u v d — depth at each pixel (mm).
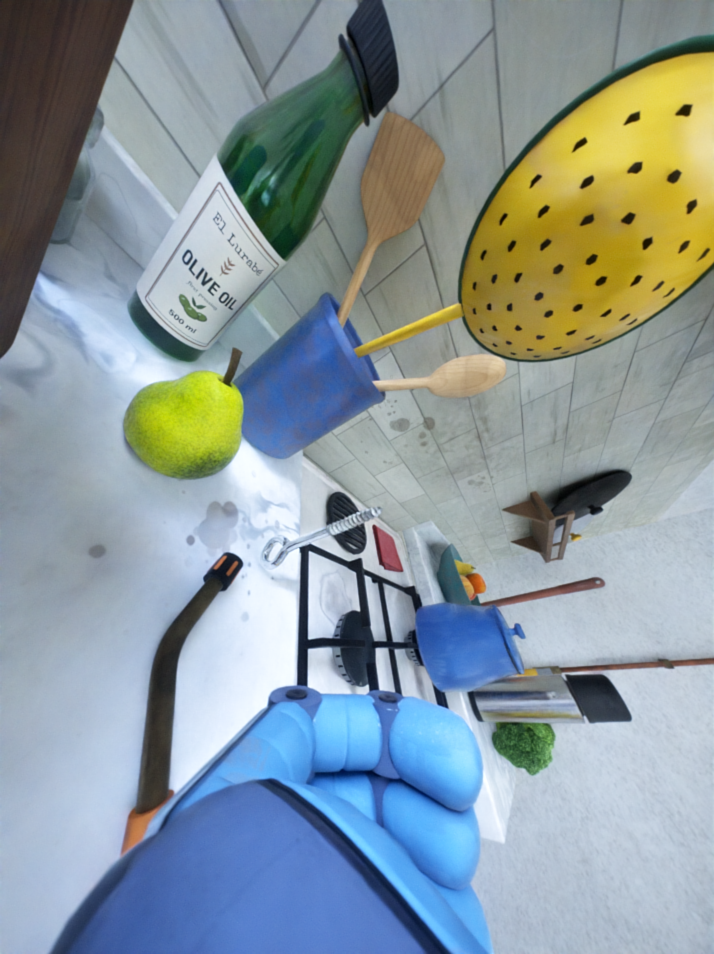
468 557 1045
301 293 274
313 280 266
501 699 505
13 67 55
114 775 104
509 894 707
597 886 640
